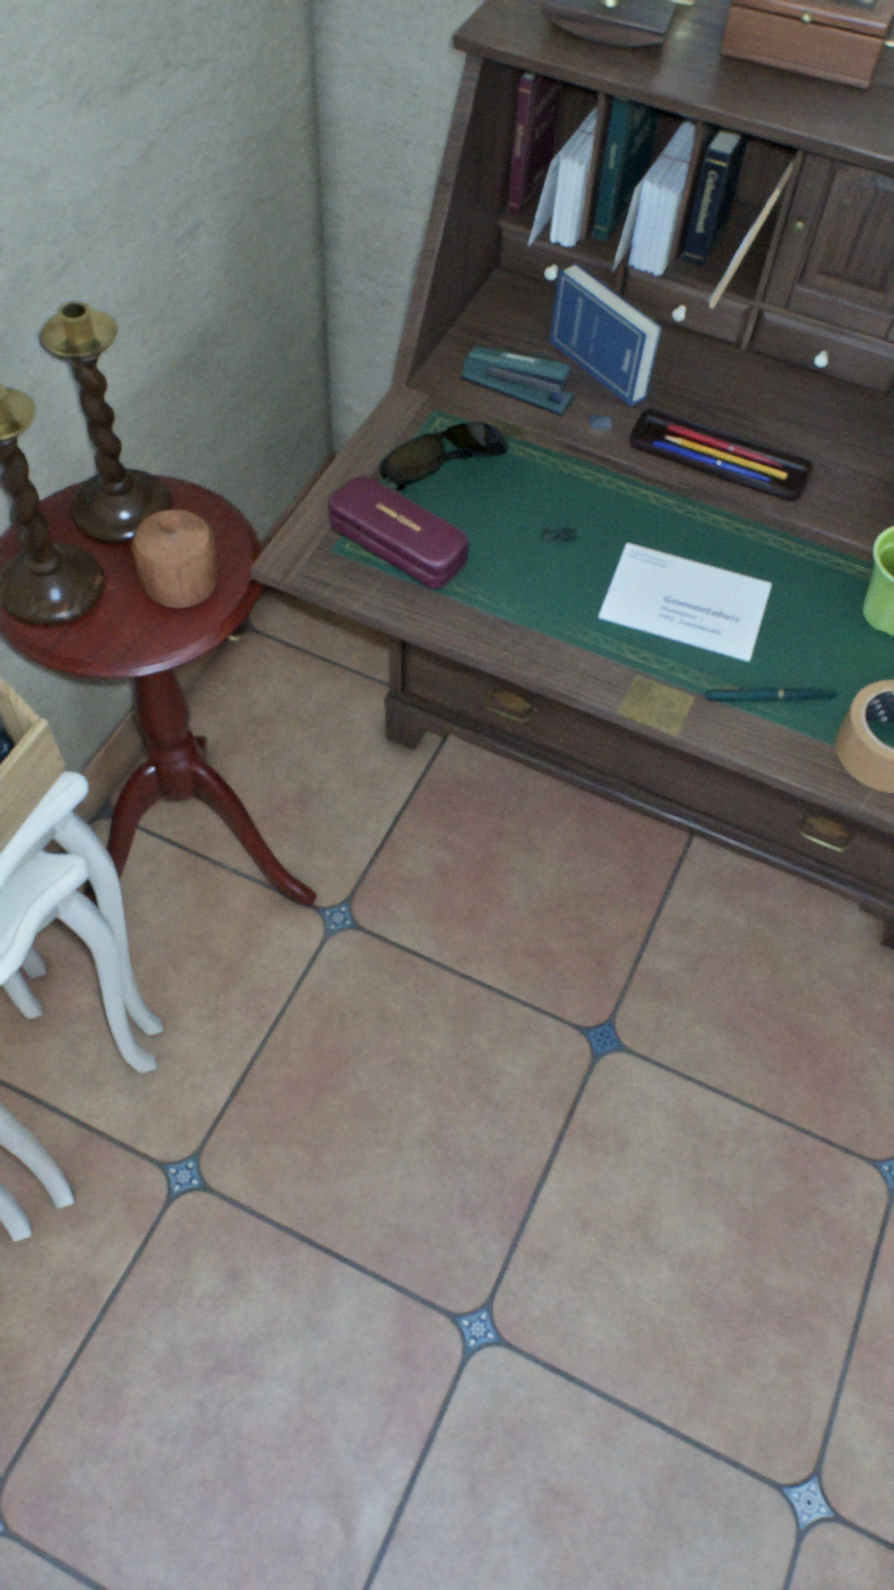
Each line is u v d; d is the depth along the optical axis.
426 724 2.022
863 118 1.232
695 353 1.540
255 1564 1.465
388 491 1.331
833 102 1.246
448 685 1.923
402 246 1.916
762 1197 1.721
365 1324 1.612
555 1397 1.574
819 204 1.365
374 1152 1.733
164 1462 1.518
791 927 1.952
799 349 1.506
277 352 1.978
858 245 1.381
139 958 1.879
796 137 1.220
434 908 1.945
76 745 1.878
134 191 1.486
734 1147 1.757
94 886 1.433
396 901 1.949
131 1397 1.555
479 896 1.960
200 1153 1.724
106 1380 1.565
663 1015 1.862
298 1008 1.845
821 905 1.975
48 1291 1.619
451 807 2.048
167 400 1.734
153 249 1.566
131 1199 1.686
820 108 1.239
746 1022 1.861
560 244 1.540
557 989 1.878
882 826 1.185
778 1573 1.481
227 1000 1.848
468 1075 1.799
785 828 1.824
